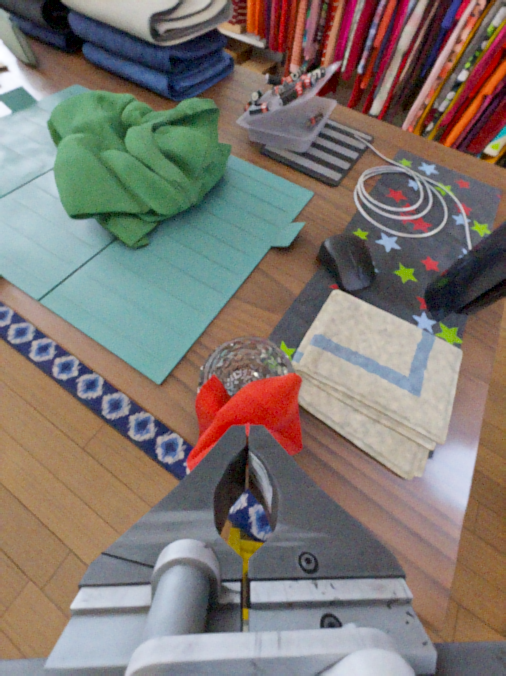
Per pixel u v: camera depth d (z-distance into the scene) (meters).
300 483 0.092
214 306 0.312
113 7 0.433
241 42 2.204
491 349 0.318
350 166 0.463
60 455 0.877
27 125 0.446
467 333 0.326
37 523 0.793
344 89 2.054
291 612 0.055
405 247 0.386
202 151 0.341
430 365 0.286
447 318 0.333
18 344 1.033
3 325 1.064
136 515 0.819
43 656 0.674
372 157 0.489
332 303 0.310
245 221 0.381
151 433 0.924
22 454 0.870
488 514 0.894
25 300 0.301
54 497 0.825
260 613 0.055
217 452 0.111
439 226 0.413
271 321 0.313
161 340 0.287
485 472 0.954
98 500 0.829
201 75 0.546
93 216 0.340
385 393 0.268
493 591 0.802
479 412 0.281
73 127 0.354
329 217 0.405
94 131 0.348
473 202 0.448
